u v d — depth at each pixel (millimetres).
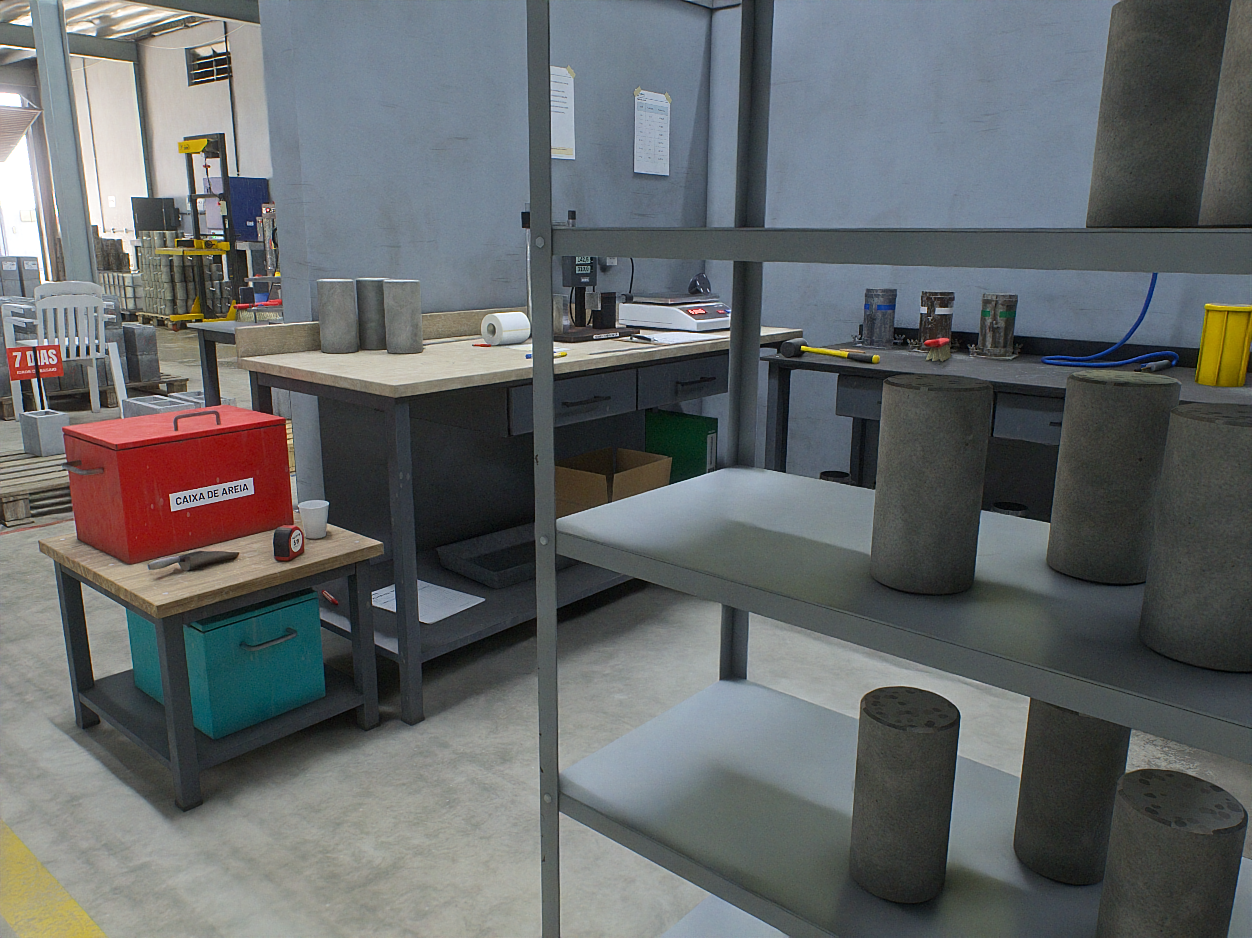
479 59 3067
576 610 3148
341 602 2721
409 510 2293
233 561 2150
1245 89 692
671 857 1096
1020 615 880
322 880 1837
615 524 1144
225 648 2123
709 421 3559
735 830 1129
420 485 3165
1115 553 948
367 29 2756
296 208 2721
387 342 2709
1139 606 903
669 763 1270
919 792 974
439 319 3079
